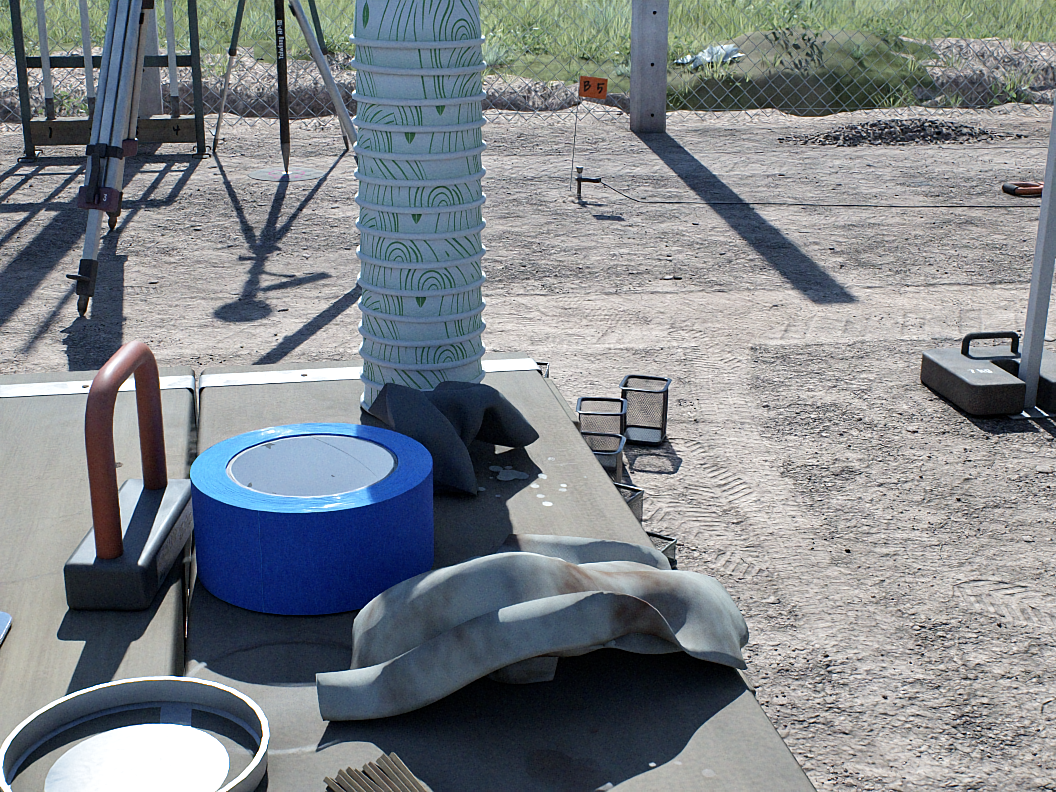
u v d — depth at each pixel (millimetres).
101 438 619
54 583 666
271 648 610
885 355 2859
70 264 3496
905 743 1533
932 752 1517
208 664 597
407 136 816
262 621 633
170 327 2991
